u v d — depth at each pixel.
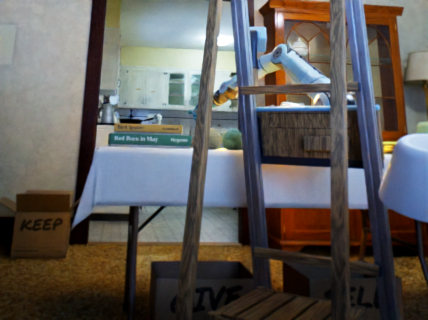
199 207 1.404
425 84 4.081
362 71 1.557
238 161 1.870
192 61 9.878
